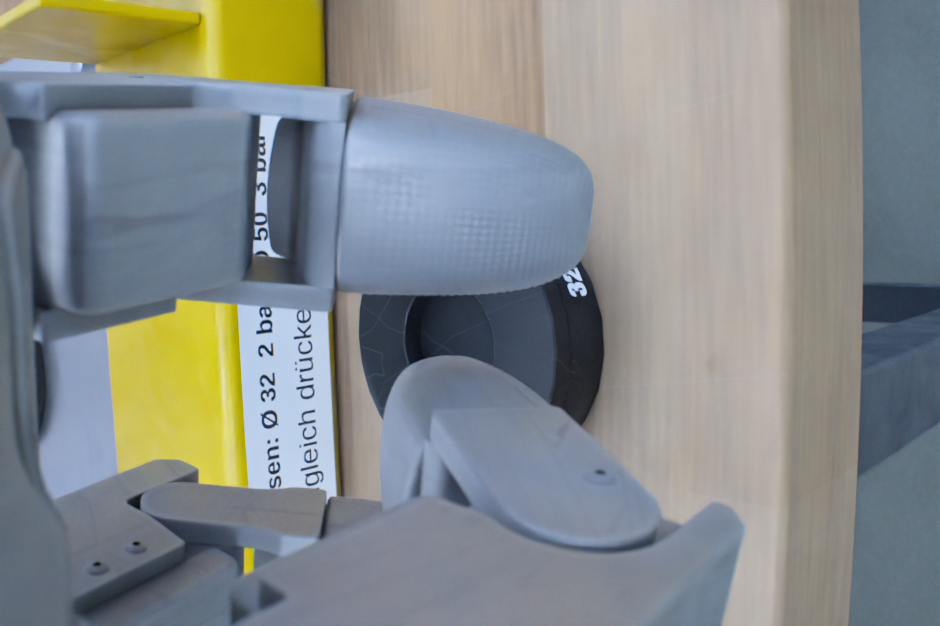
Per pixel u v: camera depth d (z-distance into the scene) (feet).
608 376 0.751
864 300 2.765
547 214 0.363
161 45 0.916
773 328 0.647
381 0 0.896
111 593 0.340
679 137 0.685
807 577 0.697
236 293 0.356
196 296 0.356
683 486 0.710
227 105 0.341
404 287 0.363
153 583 0.354
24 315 0.180
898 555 3.382
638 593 0.204
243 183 0.329
